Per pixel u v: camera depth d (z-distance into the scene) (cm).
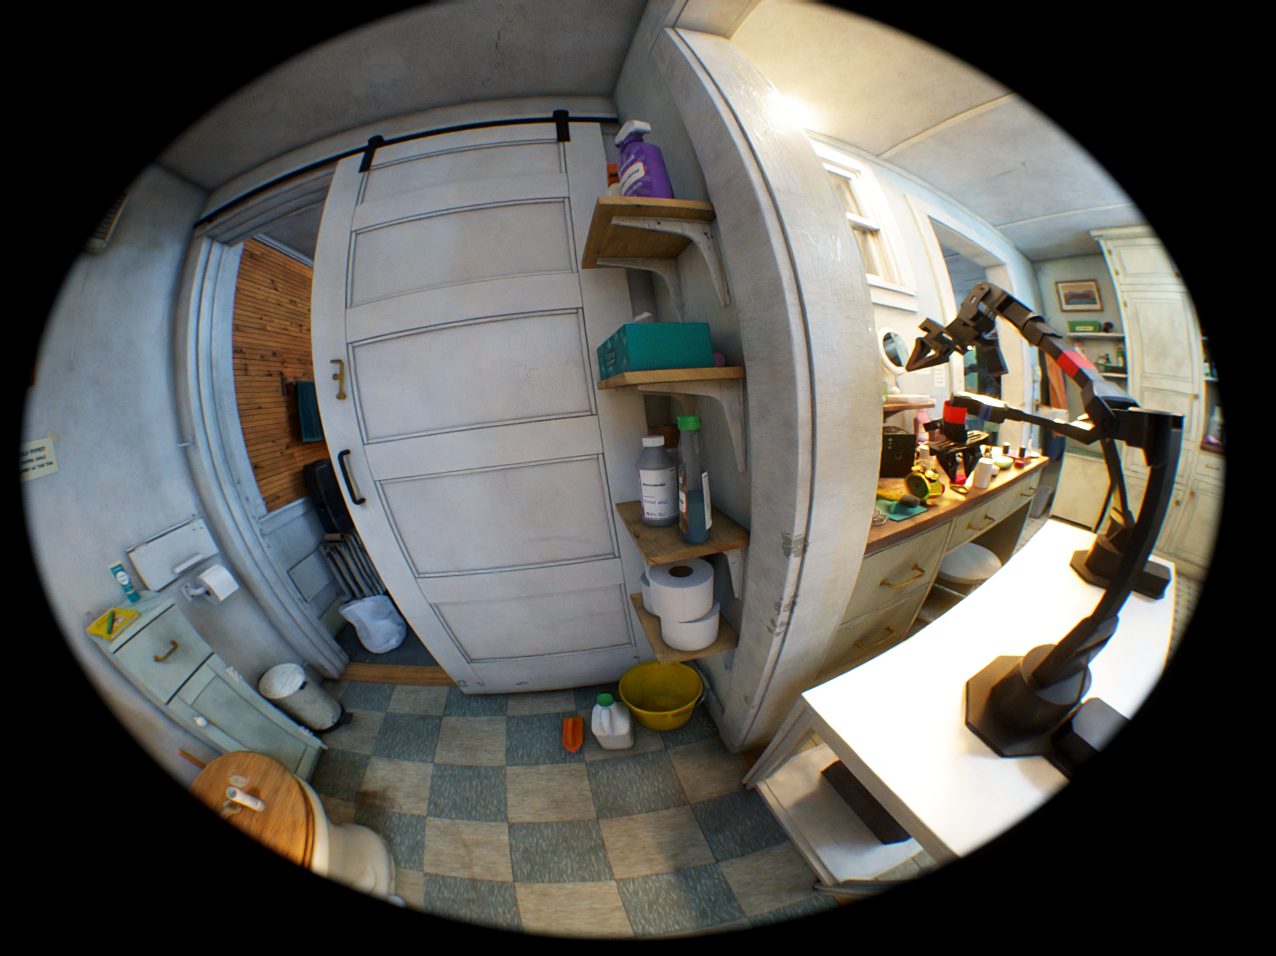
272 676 51.5
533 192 54.1
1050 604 25.4
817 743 54.0
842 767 32.7
